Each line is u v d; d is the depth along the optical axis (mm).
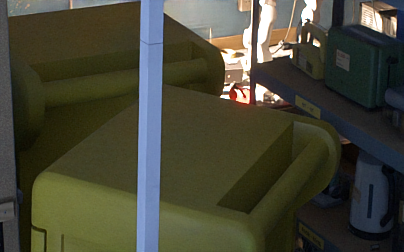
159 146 2843
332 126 3907
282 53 6472
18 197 3885
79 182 3385
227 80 5952
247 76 6114
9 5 5794
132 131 3721
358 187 4108
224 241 3231
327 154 3859
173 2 6259
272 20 6046
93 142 3624
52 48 4426
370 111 4035
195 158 3570
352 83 4072
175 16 6284
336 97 4142
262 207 3388
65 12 4810
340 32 4115
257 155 3621
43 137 4361
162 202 3298
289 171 3623
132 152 3577
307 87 4219
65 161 3487
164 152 3594
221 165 3537
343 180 4486
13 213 3802
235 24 6487
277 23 6628
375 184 4074
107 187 3358
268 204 3412
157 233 2894
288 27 6672
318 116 4078
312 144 3821
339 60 4113
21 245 4394
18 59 4303
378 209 4089
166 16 4840
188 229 3267
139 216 2888
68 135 4412
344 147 6921
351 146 6856
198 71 4490
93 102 4434
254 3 4360
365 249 4049
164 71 4423
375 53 3973
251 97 4437
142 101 2818
